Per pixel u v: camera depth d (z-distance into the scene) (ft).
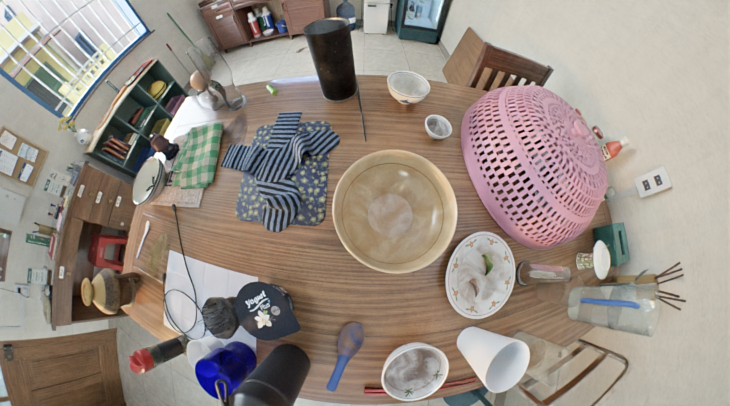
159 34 3.385
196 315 0.801
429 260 0.767
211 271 0.958
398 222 1.060
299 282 0.964
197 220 1.105
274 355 0.642
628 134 0.738
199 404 1.508
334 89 1.362
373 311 0.893
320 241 1.067
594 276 0.758
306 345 0.799
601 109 1.067
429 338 0.800
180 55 4.710
